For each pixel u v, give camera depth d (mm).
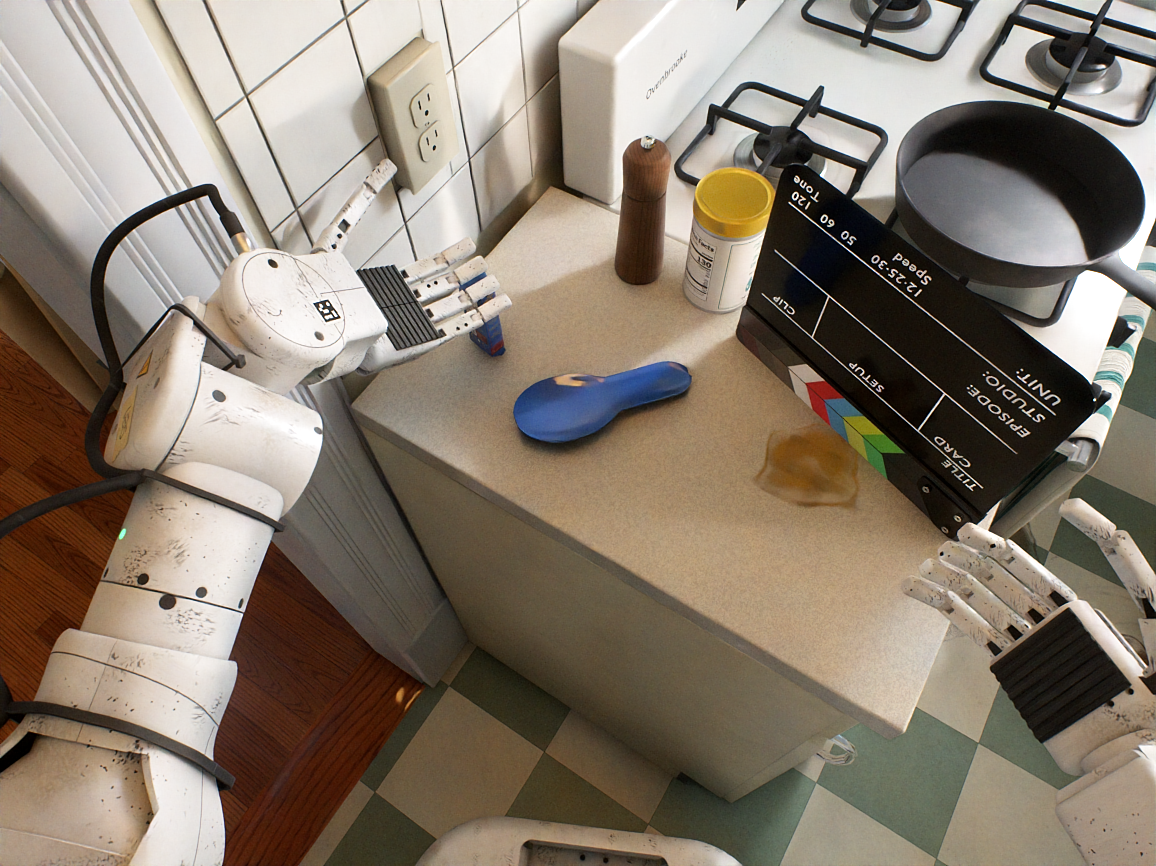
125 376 701
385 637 1281
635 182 761
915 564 714
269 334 463
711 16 958
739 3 1016
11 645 1617
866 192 979
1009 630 560
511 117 870
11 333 1611
